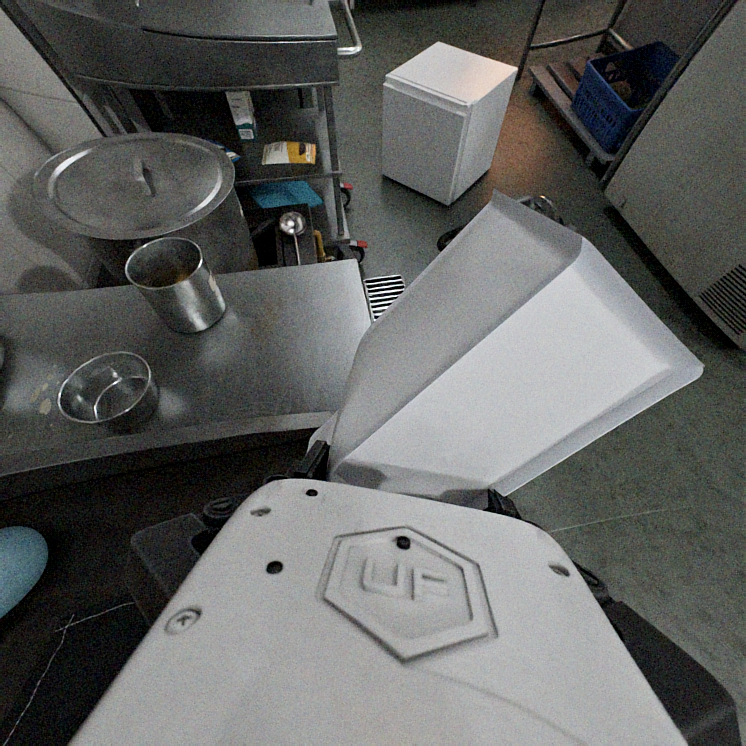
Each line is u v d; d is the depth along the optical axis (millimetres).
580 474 1296
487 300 140
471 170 2014
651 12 2552
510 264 141
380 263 1810
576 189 2138
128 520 406
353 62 2910
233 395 484
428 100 1719
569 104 2422
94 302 559
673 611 1115
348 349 524
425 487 170
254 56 1056
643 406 140
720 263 1506
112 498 417
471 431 154
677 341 127
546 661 75
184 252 518
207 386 490
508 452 158
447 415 150
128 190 866
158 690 64
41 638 365
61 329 532
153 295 465
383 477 168
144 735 60
